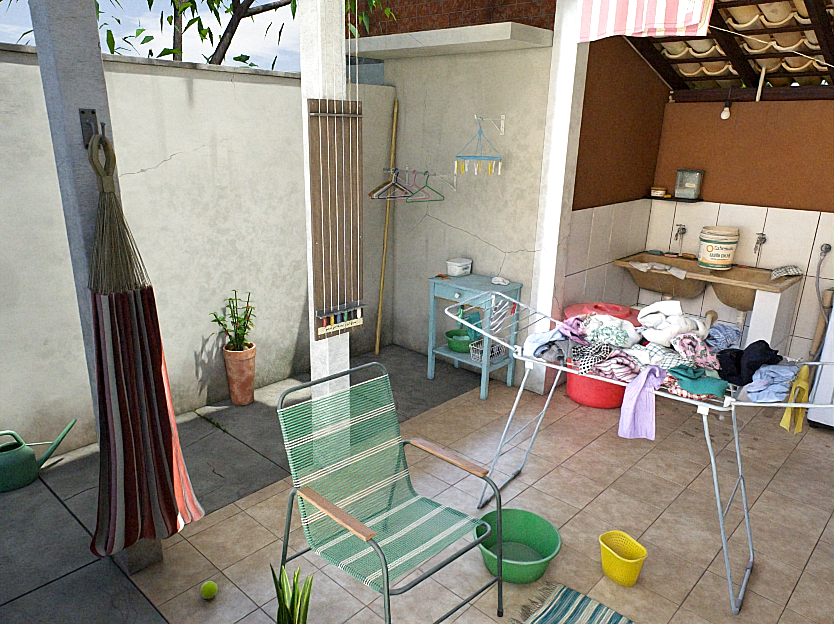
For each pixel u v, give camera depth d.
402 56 4.547
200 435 3.753
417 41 3.960
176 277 3.789
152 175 3.548
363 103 4.557
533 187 4.112
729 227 4.647
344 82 2.844
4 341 3.195
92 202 2.170
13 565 2.666
